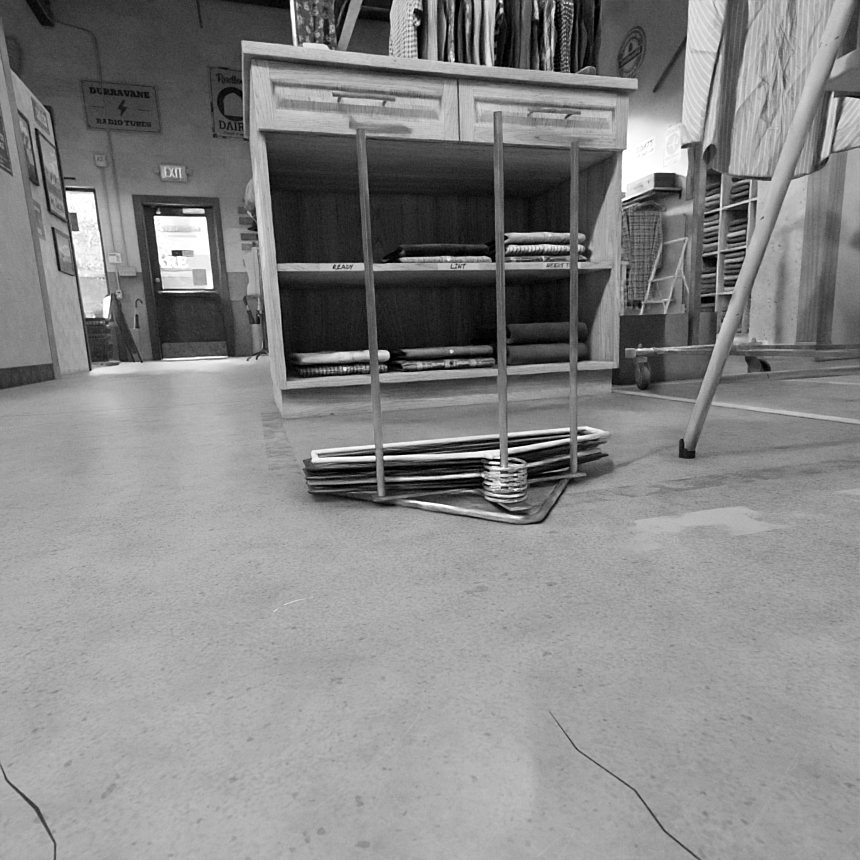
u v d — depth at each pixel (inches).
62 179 199.38
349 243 78.89
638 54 293.95
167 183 320.25
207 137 322.72
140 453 44.06
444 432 47.84
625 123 64.63
